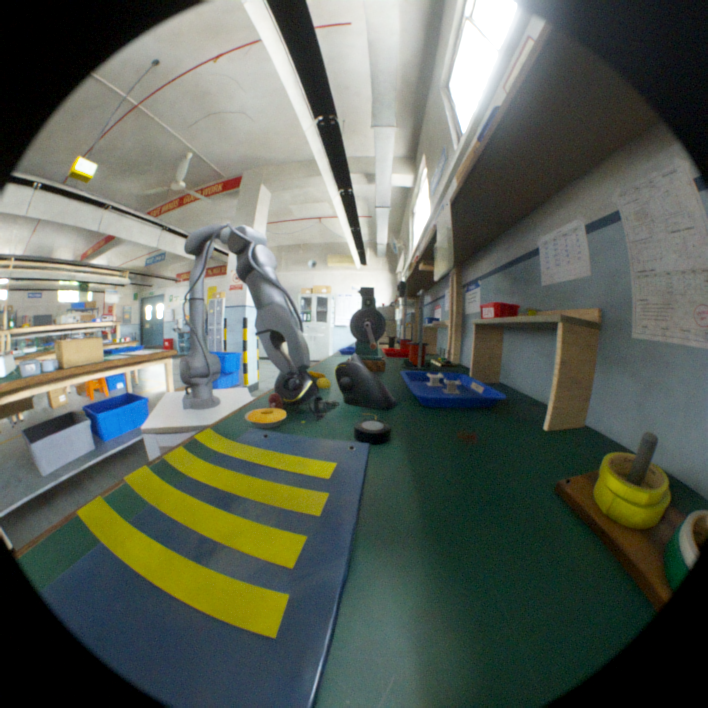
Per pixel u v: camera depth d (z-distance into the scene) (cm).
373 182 277.1
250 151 218.3
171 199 280.0
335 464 17.2
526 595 7.7
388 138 168.3
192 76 63.3
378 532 16.7
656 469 8.9
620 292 25.1
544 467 23.4
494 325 71.5
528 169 31.9
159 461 21.7
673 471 9.5
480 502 19.5
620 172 14.4
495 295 85.9
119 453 113.5
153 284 682.3
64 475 48.6
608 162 16.0
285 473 15.5
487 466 26.1
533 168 30.8
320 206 414.6
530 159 28.4
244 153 219.8
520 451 28.8
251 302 303.3
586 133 13.2
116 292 262.9
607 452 22.3
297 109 98.1
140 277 705.5
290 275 658.3
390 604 9.6
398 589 10.8
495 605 7.9
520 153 27.9
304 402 48.9
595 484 15.2
